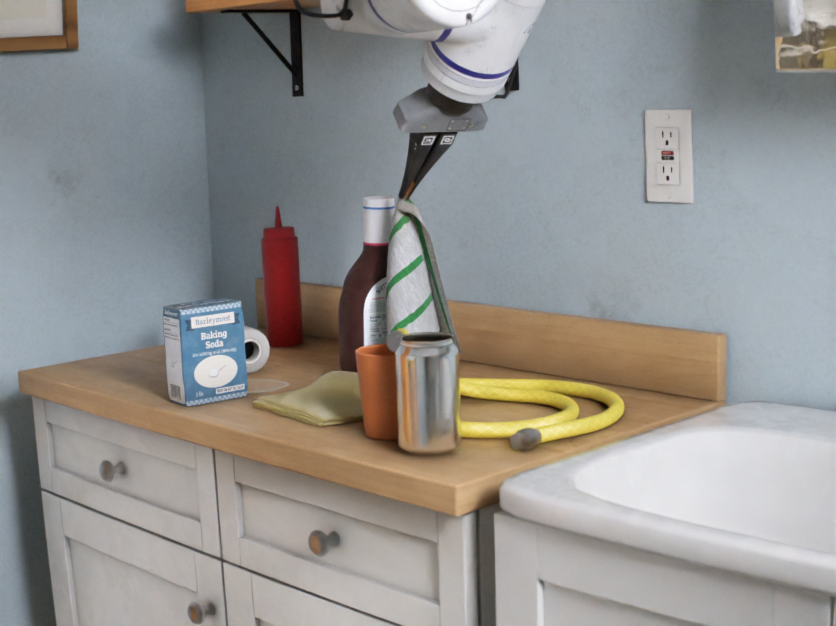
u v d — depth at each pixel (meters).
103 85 2.233
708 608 1.170
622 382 1.760
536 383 1.738
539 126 1.841
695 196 1.677
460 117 1.634
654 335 1.713
